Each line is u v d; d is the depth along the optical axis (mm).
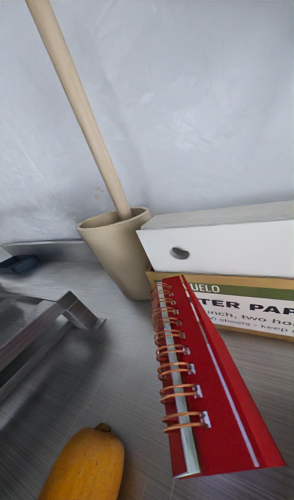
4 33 237
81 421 164
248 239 128
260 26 169
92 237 223
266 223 116
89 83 244
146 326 249
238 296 166
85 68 234
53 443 154
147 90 229
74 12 202
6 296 283
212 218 147
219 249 143
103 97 250
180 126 244
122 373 197
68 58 185
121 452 126
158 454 135
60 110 281
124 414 162
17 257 633
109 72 229
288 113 202
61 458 119
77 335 261
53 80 256
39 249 551
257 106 206
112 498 108
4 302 369
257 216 130
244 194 277
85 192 379
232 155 247
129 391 179
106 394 181
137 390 178
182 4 175
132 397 173
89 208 408
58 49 179
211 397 61
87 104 207
